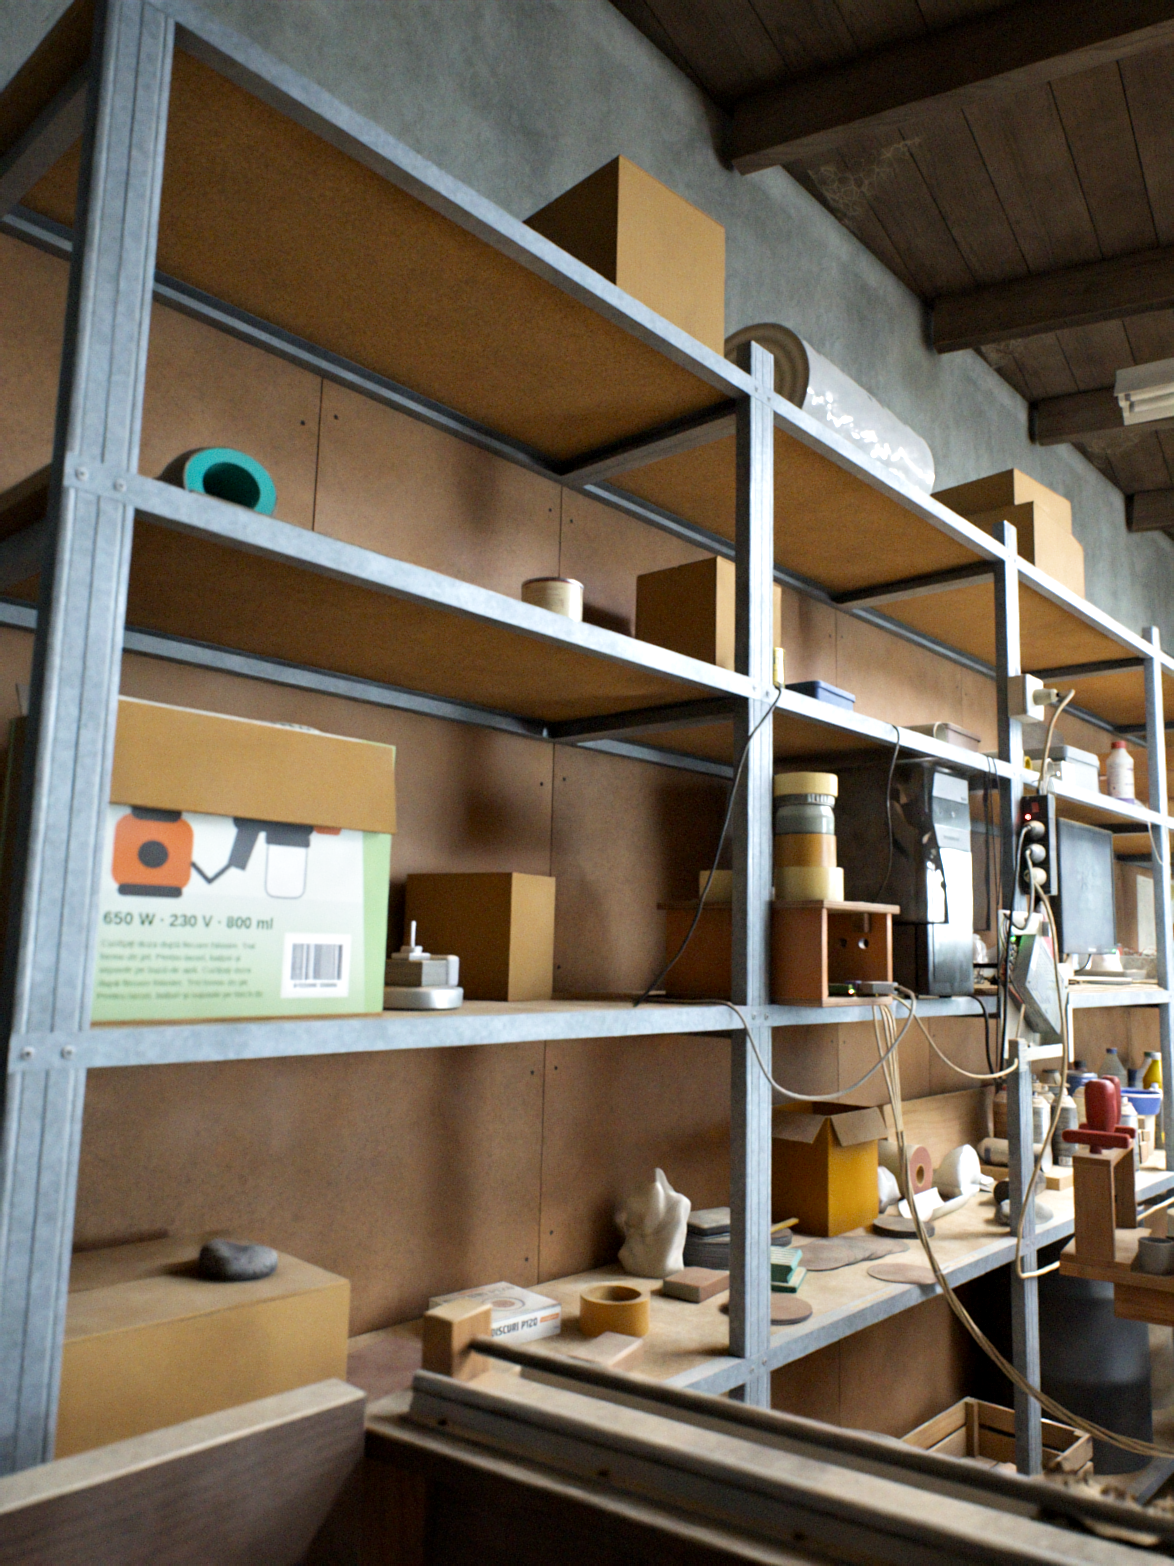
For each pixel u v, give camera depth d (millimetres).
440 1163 1676
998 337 3110
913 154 2612
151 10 1006
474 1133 1729
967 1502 848
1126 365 3479
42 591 917
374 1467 923
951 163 2632
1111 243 2883
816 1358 2369
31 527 1034
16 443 1302
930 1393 2716
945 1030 2917
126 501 954
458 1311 1005
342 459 1641
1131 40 2058
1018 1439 2138
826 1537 731
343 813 1144
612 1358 1408
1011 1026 2189
